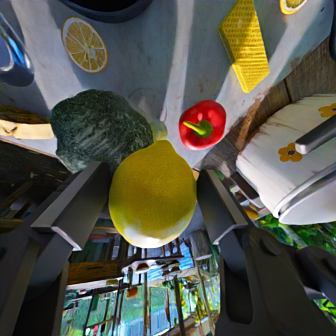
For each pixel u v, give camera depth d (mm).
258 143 222
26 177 1098
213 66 168
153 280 4245
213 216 53
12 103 155
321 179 149
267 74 176
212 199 55
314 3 143
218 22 139
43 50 130
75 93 160
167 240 59
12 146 892
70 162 112
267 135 209
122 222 53
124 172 54
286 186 176
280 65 182
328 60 192
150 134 143
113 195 55
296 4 140
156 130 174
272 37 158
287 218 198
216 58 162
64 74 145
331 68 201
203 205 64
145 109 190
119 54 142
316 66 194
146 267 1313
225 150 288
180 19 132
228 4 131
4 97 150
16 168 1019
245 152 251
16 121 139
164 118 205
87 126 91
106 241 1463
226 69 173
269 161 200
